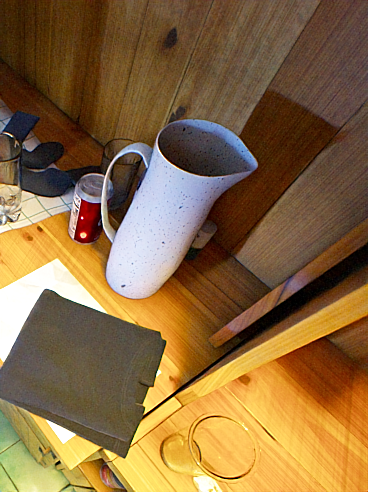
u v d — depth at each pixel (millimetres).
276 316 515
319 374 432
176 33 403
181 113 451
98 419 383
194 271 495
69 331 438
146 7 415
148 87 470
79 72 557
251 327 458
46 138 612
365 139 317
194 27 384
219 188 297
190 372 430
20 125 618
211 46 380
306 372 433
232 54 368
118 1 439
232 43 362
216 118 418
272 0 318
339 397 420
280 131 370
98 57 511
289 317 334
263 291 483
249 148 405
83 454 386
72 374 412
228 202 465
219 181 287
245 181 430
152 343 435
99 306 467
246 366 309
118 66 491
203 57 393
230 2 345
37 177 563
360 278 235
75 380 410
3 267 492
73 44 537
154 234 355
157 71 447
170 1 389
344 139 330
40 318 438
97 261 499
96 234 492
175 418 405
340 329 433
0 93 665
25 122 622
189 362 435
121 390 410
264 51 344
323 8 294
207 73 399
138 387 417
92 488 785
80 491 997
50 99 653
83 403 396
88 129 612
